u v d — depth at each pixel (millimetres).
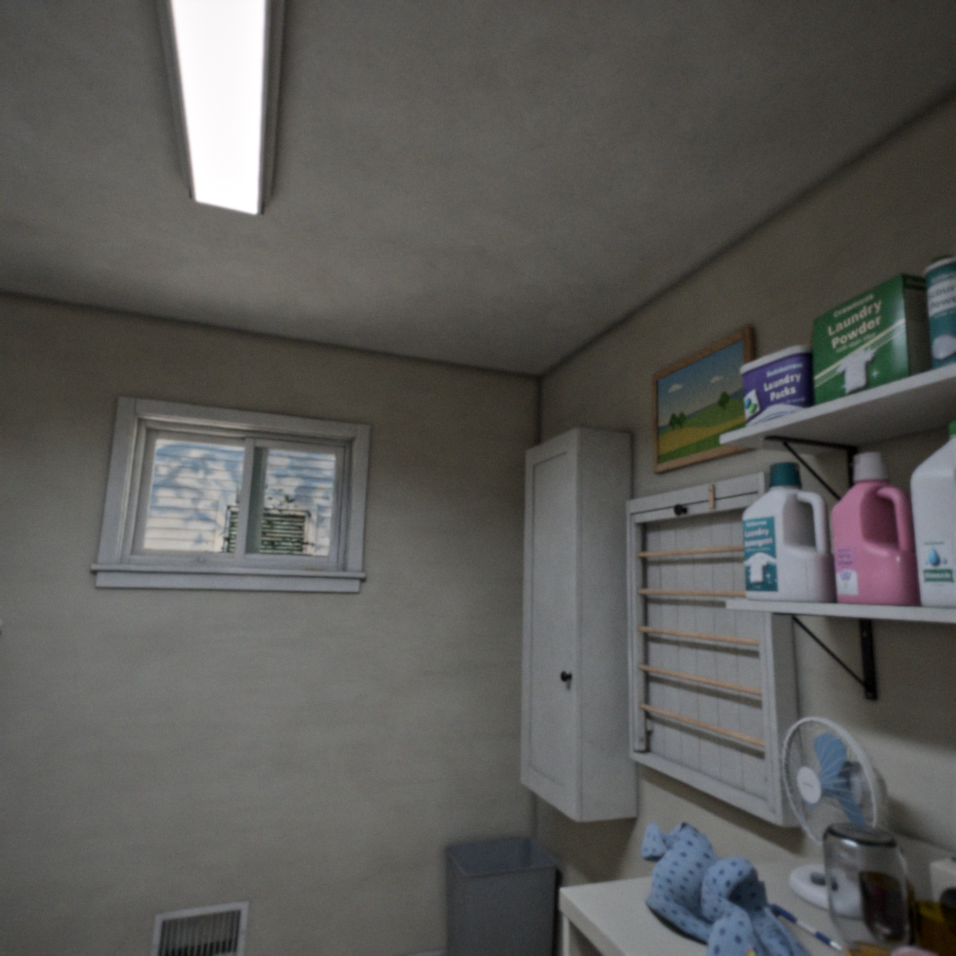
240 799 2359
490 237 1860
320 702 2498
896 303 1127
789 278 1657
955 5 1132
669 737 1929
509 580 2838
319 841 2428
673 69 1263
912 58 1236
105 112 1431
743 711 1664
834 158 1504
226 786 2350
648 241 1860
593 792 2020
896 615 1033
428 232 1844
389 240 1893
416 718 2613
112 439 2389
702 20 1159
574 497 2165
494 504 2867
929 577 1007
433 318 2423
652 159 1516
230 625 2430
